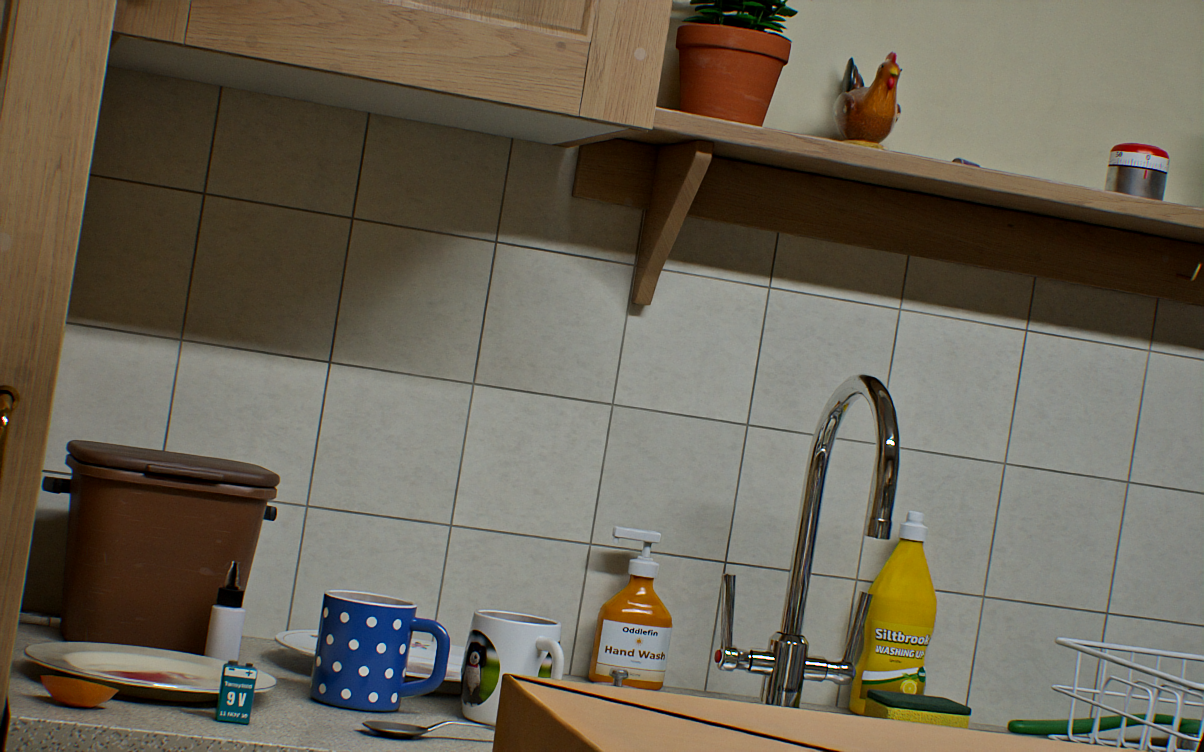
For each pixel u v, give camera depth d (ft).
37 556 7.967
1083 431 8.926
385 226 8.215
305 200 8.141
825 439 8.173
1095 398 8.932
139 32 6.939
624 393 8.462
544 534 8.411
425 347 8.271
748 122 8.087
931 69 8.703
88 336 7.976
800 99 8.579
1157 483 9.014
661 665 8.345
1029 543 8.890
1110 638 8.994
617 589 8.489
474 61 7.197
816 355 8.640
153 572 7.336
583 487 8.439
